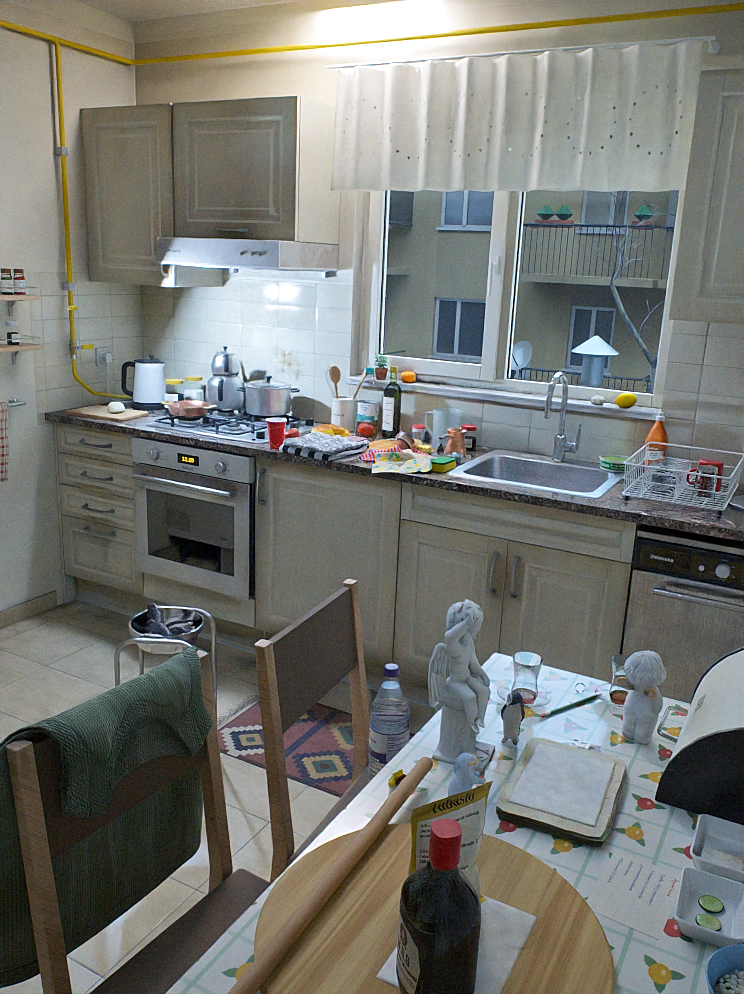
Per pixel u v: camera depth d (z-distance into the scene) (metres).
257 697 3.216
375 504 3.058
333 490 3.136
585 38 2.922
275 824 1.692
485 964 1.060
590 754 1.529
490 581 2.848
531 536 2.790
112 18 3.700
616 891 1.222
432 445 3.350
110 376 4.032
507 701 1.581
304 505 3.207
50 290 3.649
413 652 3.120
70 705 3.108
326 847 1.259
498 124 2.981
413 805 1.397
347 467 3.029
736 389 2.931
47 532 3.851
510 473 3.263
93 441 3.675
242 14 3.533
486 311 3.352
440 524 2.943
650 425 3.096
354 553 3.144
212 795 1.601
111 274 3.747
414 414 3.548
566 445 3.168
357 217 3.501
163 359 4.142
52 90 3.494
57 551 3.921
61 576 3.967
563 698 1.767
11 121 3.353
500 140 2.982
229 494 3.245
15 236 3.454
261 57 3.534
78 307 3.797
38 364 3.657
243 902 1.568
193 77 3.714
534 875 1.220
